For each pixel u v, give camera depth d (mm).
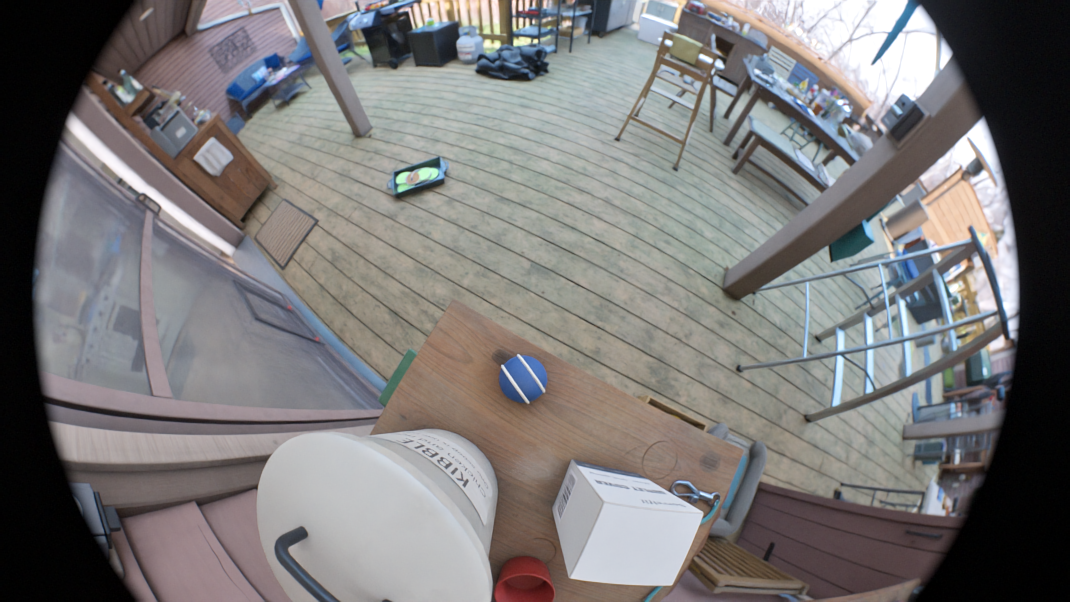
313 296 1280
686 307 1255
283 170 1759
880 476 666
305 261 1367
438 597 95
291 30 2280
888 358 1041
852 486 658
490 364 383
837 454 852
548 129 1746
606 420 353
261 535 94
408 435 238
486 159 1618
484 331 400
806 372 1089
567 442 343
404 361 829
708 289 1292
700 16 1843
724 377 1118
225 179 1157
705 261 1354
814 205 637
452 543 113
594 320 1235
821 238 637
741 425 1019
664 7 3059
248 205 1472
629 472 316
